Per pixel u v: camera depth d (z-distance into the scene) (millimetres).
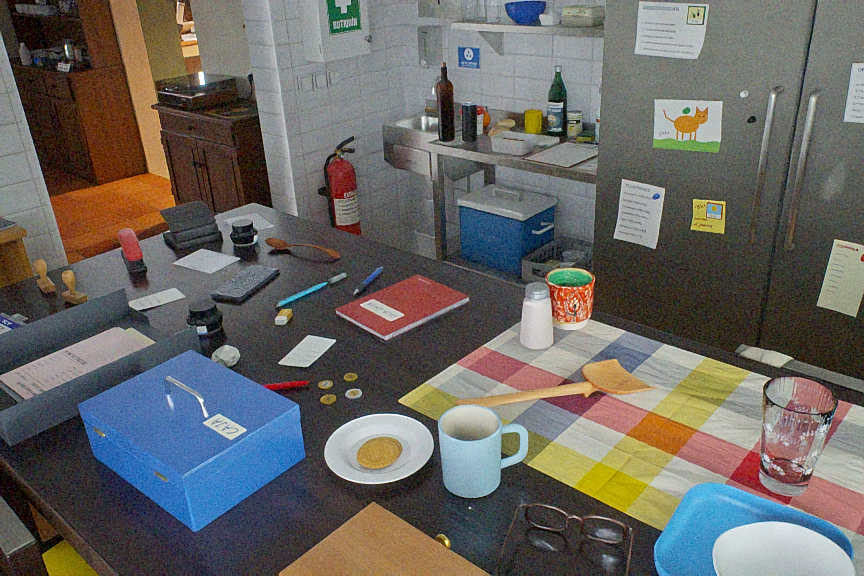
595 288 2711
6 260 2632
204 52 5105
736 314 2376
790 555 812
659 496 930
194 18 5039
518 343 1282
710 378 1158
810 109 1969
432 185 3781
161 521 936
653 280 2535
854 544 847
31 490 1007
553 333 1307
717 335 2447
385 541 730
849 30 1895
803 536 814
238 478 946
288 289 1525
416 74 3878
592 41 3150
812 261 2158
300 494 967
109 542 908
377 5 3687
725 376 1161
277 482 990
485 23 3227
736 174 2215
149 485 956
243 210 1978
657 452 1006
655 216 2443
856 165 1993
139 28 5909
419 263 1610
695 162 2287
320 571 700
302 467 1015
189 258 1696
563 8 2997
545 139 3244
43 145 6430
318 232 1806
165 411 997
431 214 4175
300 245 1689
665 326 2569
